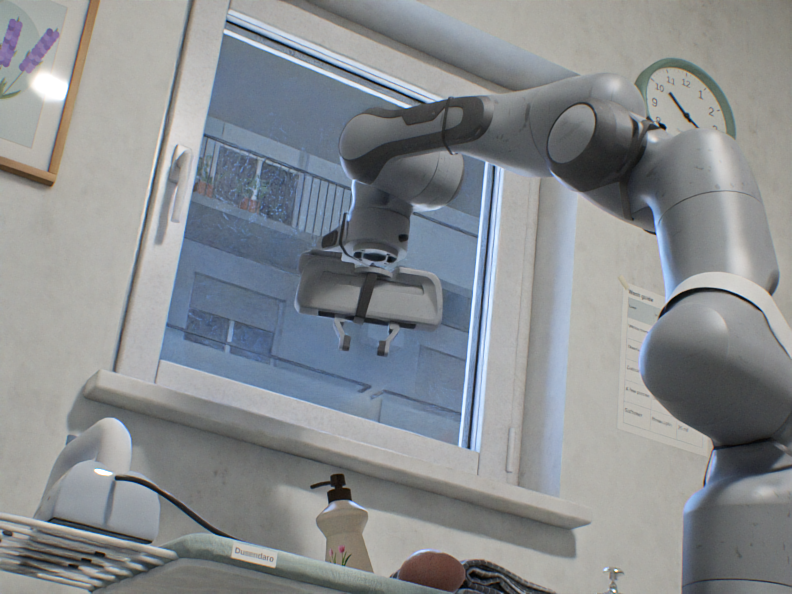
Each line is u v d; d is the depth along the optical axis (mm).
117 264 1930
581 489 2232
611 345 2365
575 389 2292
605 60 2586
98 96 2000
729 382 1132
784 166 2761
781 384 1170
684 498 2341
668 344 1148
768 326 1193
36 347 1831
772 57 2853
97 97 1998
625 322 2399
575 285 2366
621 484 2279
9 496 1750
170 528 1848
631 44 2638
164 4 2110
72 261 1897
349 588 1378
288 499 1952
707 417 1156
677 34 2718
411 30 2468
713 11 2800
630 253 2459
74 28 2002
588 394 2304
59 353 1845
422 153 1633
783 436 1194
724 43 2786
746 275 1223
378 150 1661
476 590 1574
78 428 1825
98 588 1534
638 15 2676
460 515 2095
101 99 2001
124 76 2033
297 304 1753
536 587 1639
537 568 2137
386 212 1775
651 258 2483
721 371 1126
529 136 1536
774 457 1192
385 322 1784
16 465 1767
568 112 1398
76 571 1449
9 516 1257
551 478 2240
